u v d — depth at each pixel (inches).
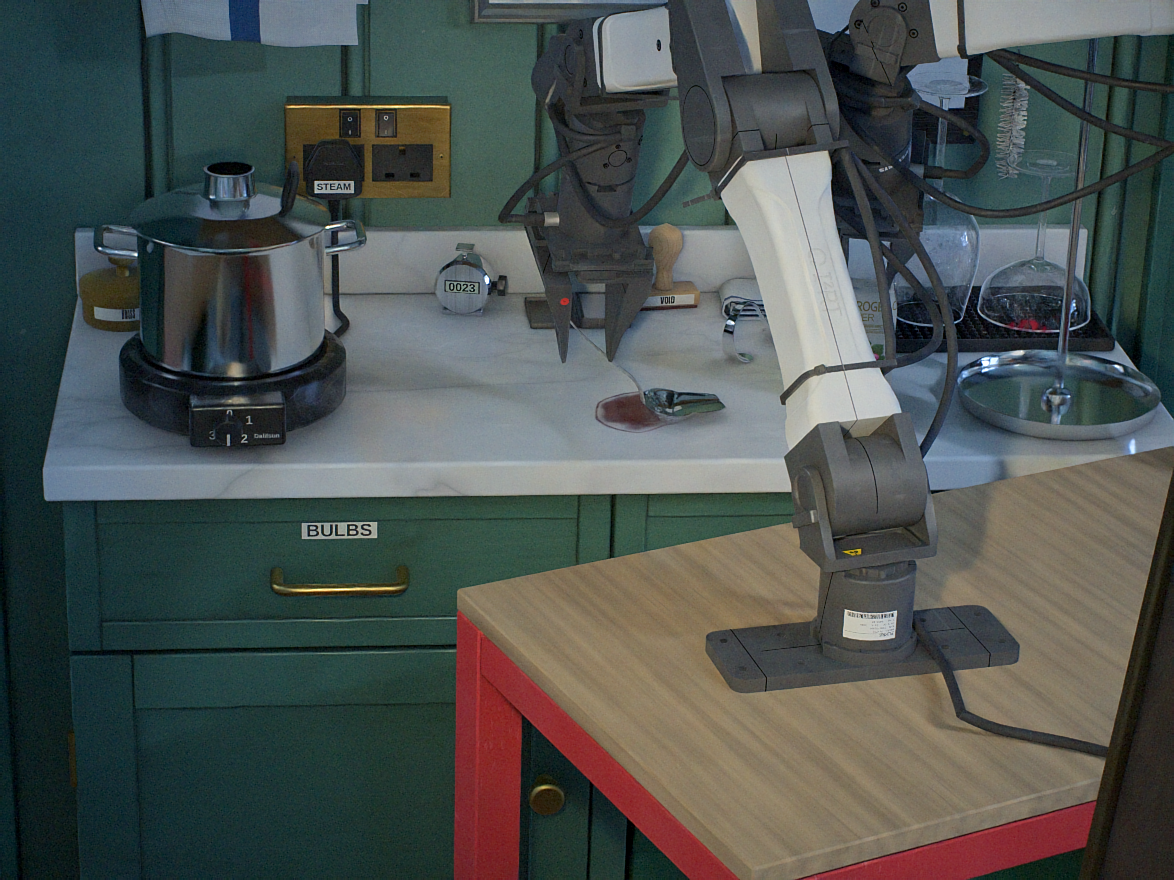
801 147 74.22
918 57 81.79
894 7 81.52
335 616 90.64
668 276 100.55
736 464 88.78
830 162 74.83
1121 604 77.07
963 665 73.25
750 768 68.31
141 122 98.92
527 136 100.38
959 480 89.70
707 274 102.21
